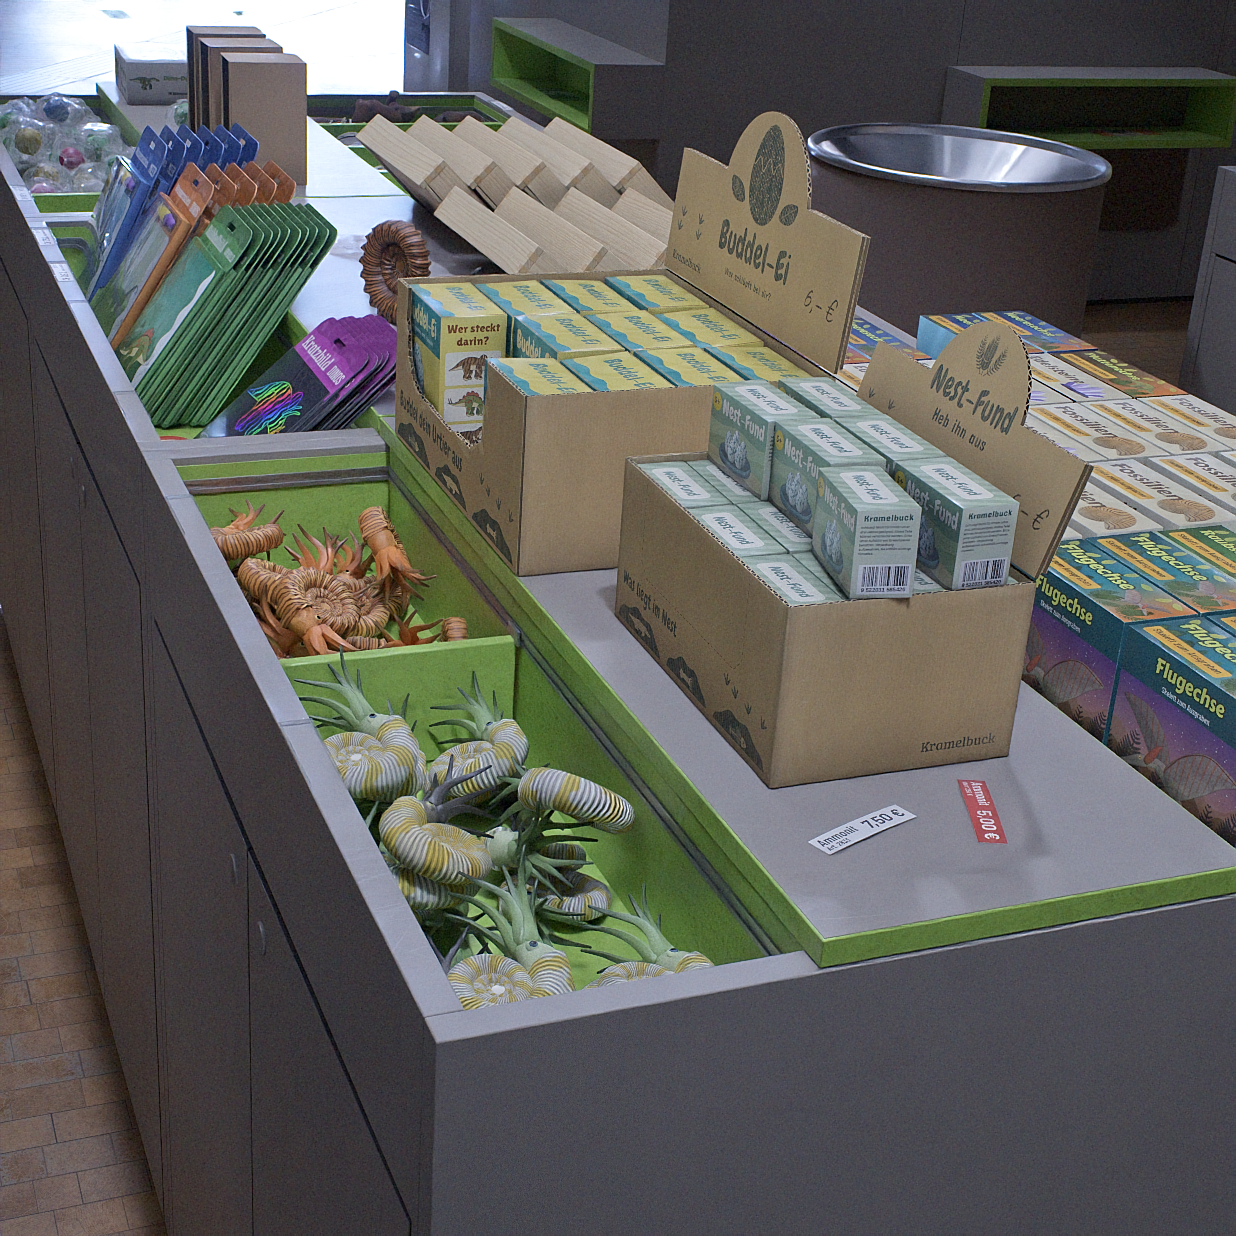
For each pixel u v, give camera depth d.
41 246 2.311
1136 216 5.918
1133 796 1.199
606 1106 1.019
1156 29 5.681
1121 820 1.171
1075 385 1.710
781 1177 1.089
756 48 5.244
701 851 1.183
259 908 1.365
